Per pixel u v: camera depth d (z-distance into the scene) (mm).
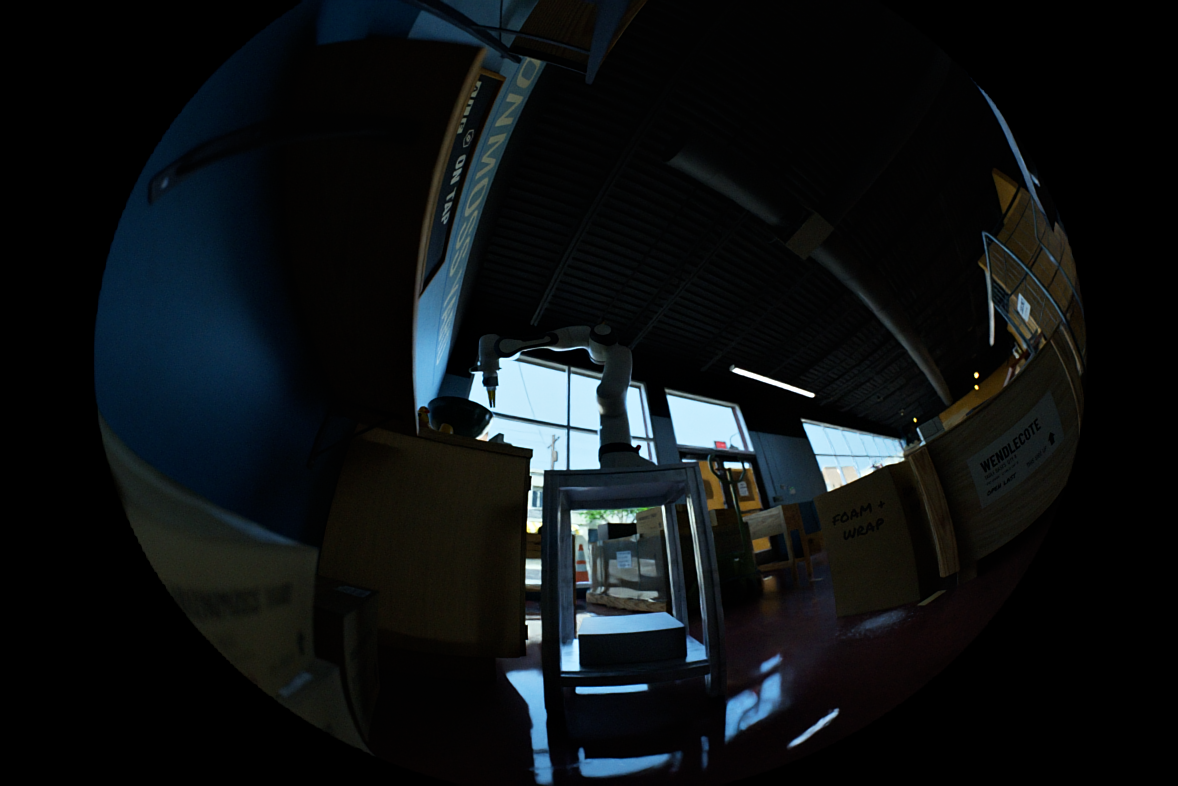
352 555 568
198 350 167
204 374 182
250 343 276
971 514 349
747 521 2346
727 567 1722
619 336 5233
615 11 137
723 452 4734
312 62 103
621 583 1966
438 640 500
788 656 430
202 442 174
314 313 412
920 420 10207
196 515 60
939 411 7830
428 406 1213
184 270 117
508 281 4282
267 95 93
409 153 242
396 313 432
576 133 2633
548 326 5001
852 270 2863
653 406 4774
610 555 2260
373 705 151
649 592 1666
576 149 2772
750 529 2275
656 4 1273
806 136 2083
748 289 4456
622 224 3587
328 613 204
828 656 329
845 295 4408
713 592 519
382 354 510
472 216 1767
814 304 4668
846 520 792
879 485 727
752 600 1363
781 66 1678
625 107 2387
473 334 4240
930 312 4589
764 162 2732
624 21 451
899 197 2719
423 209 302
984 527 274
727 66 1832
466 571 692
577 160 2882
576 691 432
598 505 1005
